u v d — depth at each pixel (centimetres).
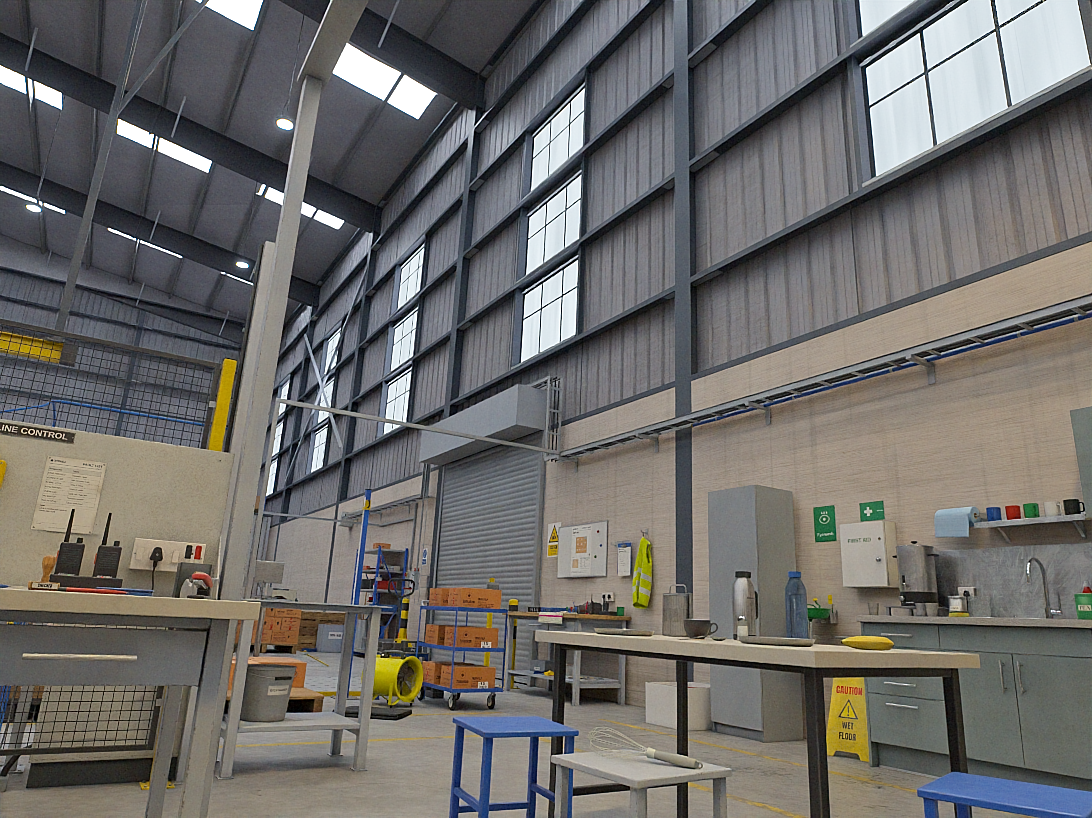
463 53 1431.1
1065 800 156.8
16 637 144.3
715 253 773.2
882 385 551.6
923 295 536.3
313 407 725.9
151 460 219.4
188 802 154.0
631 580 759.9
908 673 201.7
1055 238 483.3
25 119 1845.9
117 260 2528.6
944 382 510.2
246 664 351.5
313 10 1278.2
